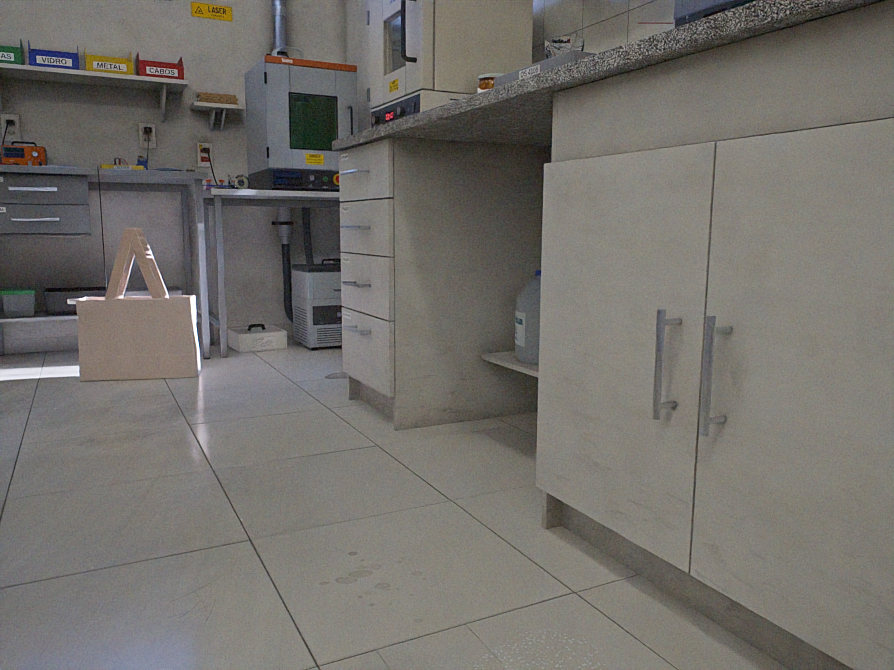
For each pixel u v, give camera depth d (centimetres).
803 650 96.9
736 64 95.8
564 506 144.8
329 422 222.6
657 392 104.9
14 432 210.3
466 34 207.0
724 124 98.2
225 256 376.9
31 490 164.4
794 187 87.3
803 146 85.8
